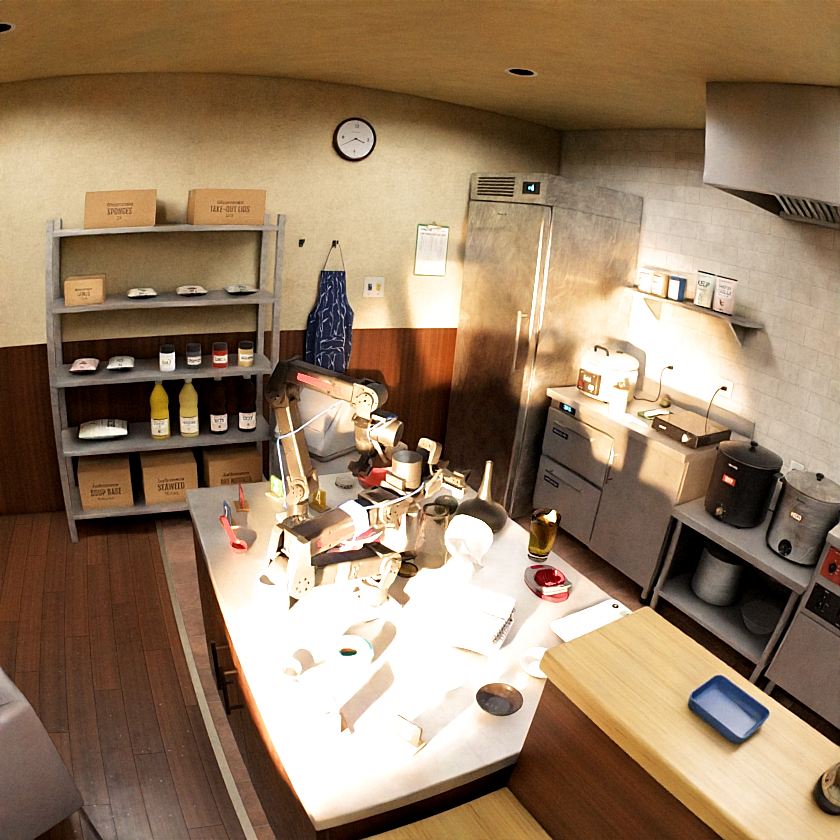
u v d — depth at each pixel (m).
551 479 3.228
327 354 3.415
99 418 2.965
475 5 1.575
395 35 2.004
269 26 1.896
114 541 2.812
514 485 3.378
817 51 1.102
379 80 2.842
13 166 2.305
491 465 1.599
